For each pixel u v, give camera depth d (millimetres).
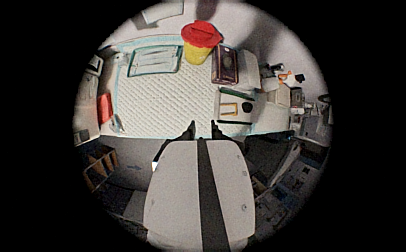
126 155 1033
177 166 59
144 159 1156
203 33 138
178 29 160
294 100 395
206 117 368
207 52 208
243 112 415
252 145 1342
